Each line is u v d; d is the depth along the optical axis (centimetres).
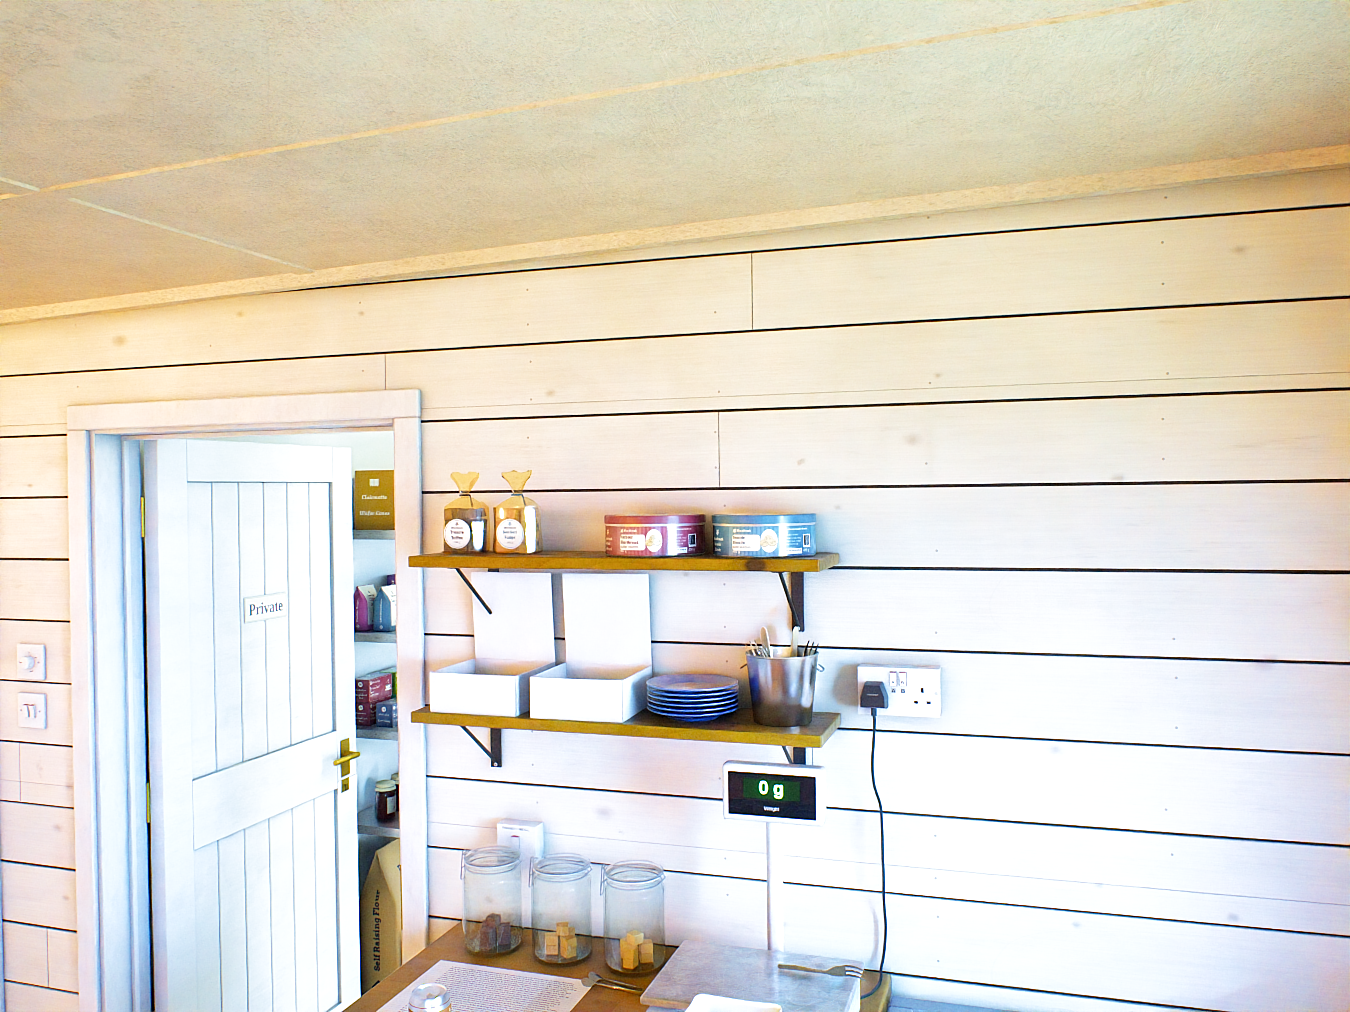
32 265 219.4
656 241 211.0
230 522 297.2
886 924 199.4
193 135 149.3
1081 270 190.0
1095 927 190.2
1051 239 191.4
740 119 152.5
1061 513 191.4
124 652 266.4
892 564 200.6
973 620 196.2
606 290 217.6
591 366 218.7
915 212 195.8
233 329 245.7
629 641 215.2
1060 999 192.1
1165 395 186.5
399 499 230.8
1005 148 170.2
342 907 341.1
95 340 258.1
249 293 242.1
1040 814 192.9
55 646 262.9
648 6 116.3
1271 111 157.3
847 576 203.2
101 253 212.2
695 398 212.0
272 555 313.5
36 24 113.8
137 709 270.0
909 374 199.3
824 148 166.8
